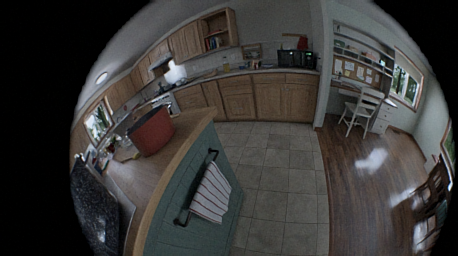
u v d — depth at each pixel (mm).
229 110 1895
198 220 498
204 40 1180
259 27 1139
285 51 1183
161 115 334
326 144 1579
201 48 1252
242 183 1302
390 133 1674
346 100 1835
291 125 1930
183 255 344
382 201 892
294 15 854
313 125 1825
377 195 961
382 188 995
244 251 838
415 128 1301
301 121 1934
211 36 1185
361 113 1319
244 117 1965
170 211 333
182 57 1335
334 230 858
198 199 413
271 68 1337
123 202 209
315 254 750
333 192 1112
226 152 1644
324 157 1425
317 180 1232
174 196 362
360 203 964
